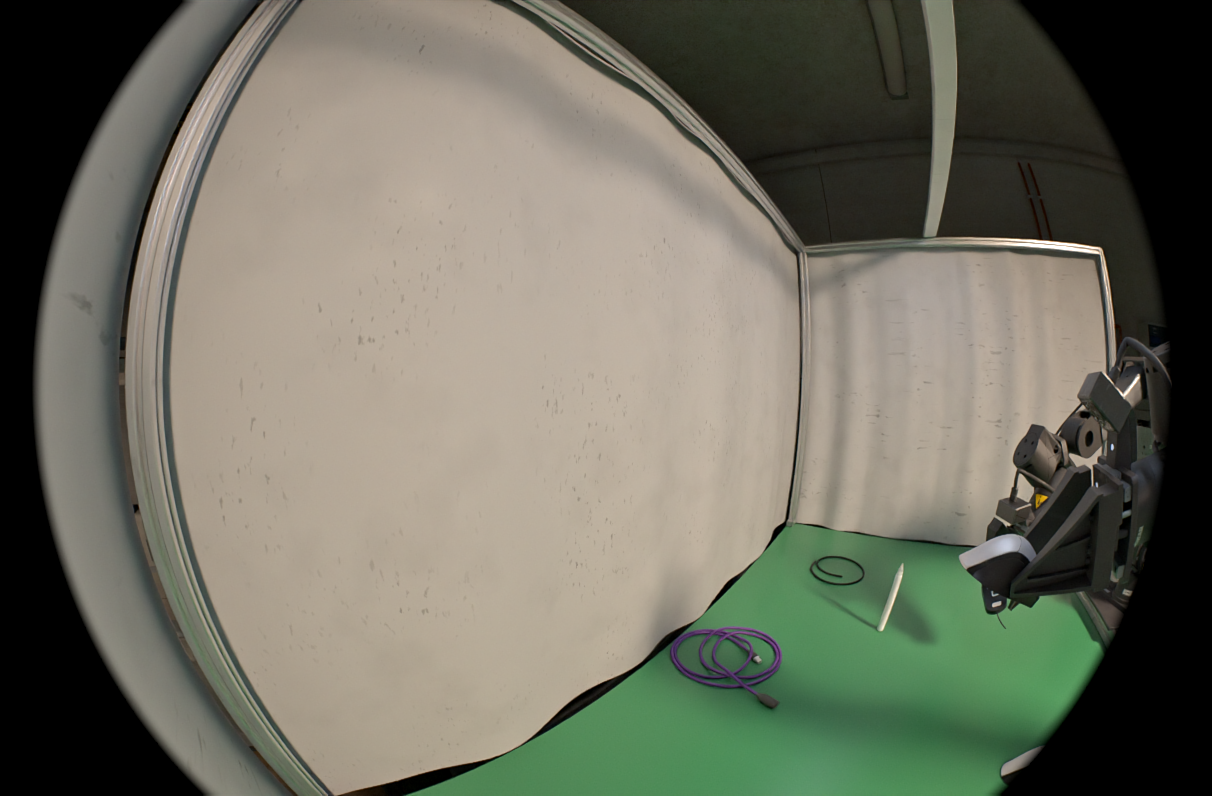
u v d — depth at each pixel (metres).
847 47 0.721
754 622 0.501
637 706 0.337
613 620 0.387
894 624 0.398
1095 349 0.280
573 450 0.338
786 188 1.612
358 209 0.181
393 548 0.206
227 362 0.132
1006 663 0.177
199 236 0.106
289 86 0.121
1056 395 0.396
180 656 0.060
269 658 0.128
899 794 0.099
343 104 0.155
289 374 0.162
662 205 0.408
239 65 0.071
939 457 0.660
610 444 0.369
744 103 1.243
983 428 0.568
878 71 0.771
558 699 0.326
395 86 0.177
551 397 0.313
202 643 0.077
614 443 0.372
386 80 0.171
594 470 0.358
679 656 0.435
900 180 1.181
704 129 0.444
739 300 0.591
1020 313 0.473
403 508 0.211
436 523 0.225
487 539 0.254
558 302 0.314
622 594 0.392
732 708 0.316
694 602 0.521
